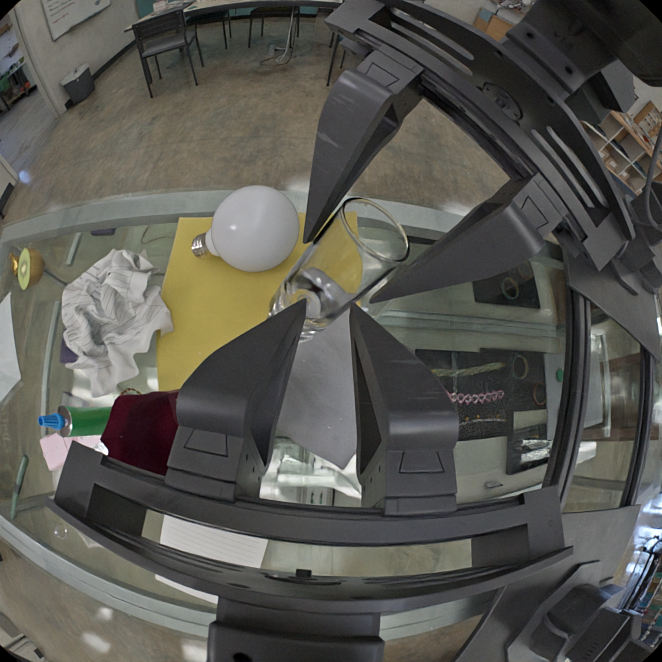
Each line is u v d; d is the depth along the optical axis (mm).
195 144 1451
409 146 1624
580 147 59
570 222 82
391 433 69
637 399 825
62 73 1090
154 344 682
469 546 1084
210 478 63
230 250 225
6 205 1195
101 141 1414
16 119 1500
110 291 222
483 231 89
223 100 1587
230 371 79
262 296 279
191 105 1555
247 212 211
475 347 785
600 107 57
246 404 70
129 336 241
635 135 1344
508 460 705
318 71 1793
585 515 222
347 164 98
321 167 103
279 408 113
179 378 250
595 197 75
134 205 299
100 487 57
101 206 294
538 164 75
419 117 1742
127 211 296
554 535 52
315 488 644
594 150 54
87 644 502
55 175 1308
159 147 1426
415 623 216
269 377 89
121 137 1433
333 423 252
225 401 69
